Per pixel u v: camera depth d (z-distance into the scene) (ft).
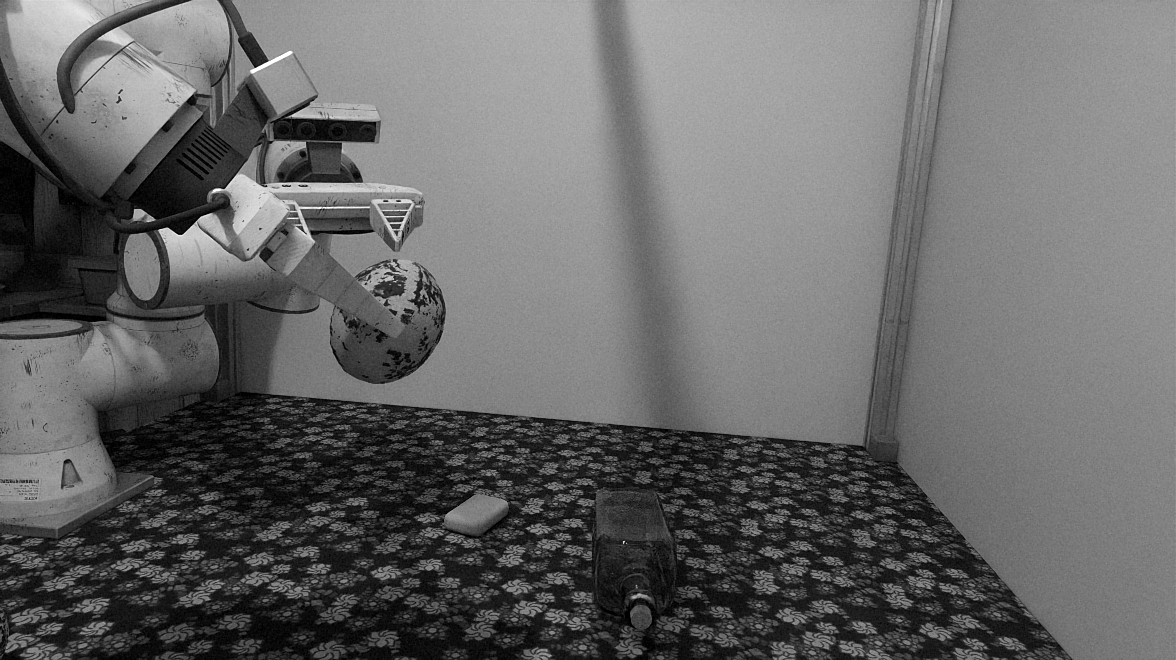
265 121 1.336
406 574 2.721
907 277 4.210
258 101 1.314
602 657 2.302
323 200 2.052
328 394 4.815
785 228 4.358
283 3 4.424
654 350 4.557
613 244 4.472
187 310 3.266
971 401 3.352
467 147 4.460
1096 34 2.580
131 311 3.150
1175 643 1.987
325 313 4.724
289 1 4.418
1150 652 2.080
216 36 3.078
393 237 1.890
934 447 3.739
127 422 7.049
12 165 6.369
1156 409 2.131
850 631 2.527
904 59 4.142
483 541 3.011
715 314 4.483
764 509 3.498
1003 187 3.198
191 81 3.042
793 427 4.552
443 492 3.469
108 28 1.151
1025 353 2.901
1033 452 2.785
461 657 2.260
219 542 2.873
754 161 4.312
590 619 2.504
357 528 3.057
